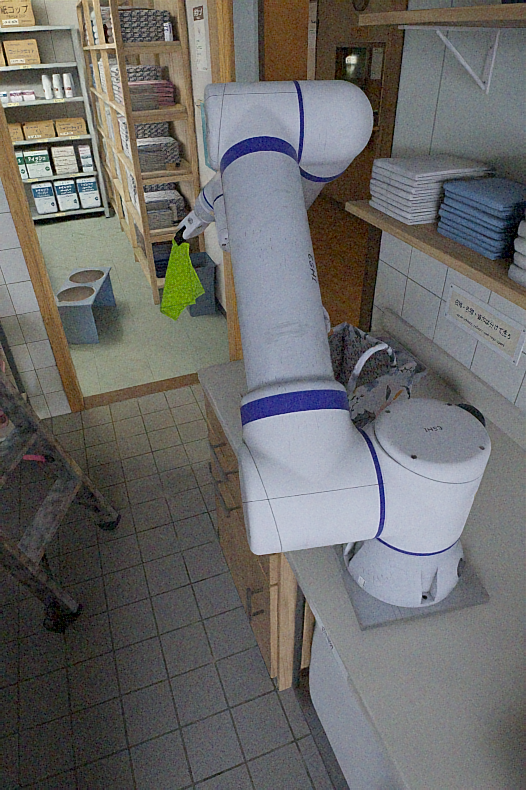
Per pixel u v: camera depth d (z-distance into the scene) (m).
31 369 2.360
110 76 3.446
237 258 0.731
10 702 1.431
